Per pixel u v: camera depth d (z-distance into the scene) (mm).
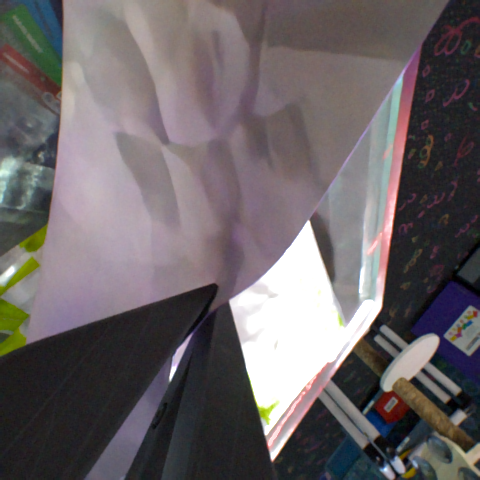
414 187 2305
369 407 3910
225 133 95
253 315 198
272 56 78
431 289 3335
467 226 2994
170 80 102
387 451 1797
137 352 74
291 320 288
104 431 59
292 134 79
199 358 91
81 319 143
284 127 80
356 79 66
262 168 88
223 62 89
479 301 3125
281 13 75
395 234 2499
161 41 100
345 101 68
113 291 137
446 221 2768
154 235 126
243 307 195
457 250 3153
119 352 72
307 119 75
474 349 3117
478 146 2420
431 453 1550
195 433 68
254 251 95
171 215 121
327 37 69
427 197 2448
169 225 122
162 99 106
